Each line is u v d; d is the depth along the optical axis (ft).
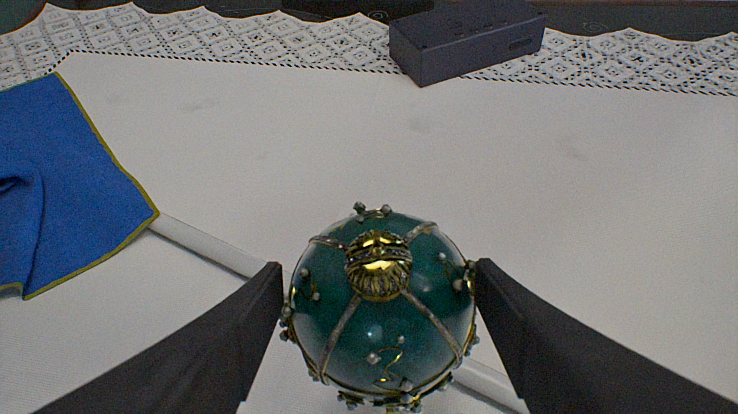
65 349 1.025
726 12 1.829
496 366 0.955
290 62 1.736
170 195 1.316
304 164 1.374
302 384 0.950
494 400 0.892
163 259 1.171
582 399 0.269
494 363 0.960
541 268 1.103
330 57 1.745
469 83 1.599
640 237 1.148
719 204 1.204
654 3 1.895
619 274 1.083
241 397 0.386
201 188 1.329
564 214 1.206
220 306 0.402
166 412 0.257
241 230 1.221
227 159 1.404
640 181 1.269
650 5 1.896
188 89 1.653
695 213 1.189
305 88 1.625
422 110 1.514
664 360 0.948
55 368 0.997
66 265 1.168
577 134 1.404
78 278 1.146
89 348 1.023
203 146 1.448
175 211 1.276
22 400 0.956
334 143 1.429
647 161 1.317
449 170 1.330
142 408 0.254
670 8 1.870
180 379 0.285
